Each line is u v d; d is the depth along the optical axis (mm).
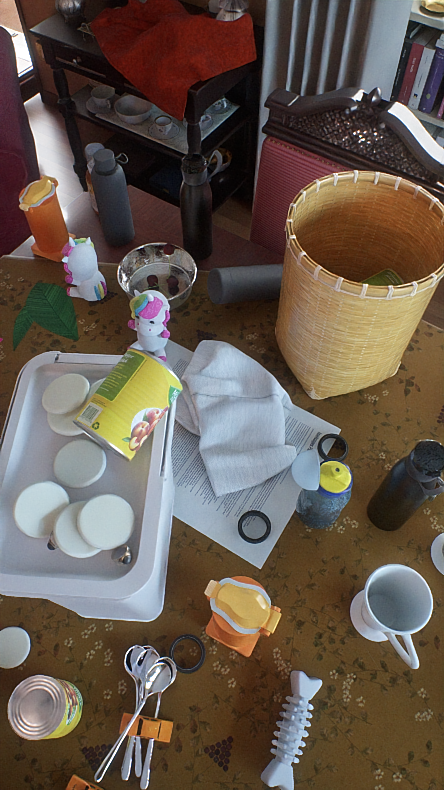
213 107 2091
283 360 1103
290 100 1192
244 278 1084
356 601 863
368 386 1036
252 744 771
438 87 1805
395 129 1083
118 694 803
